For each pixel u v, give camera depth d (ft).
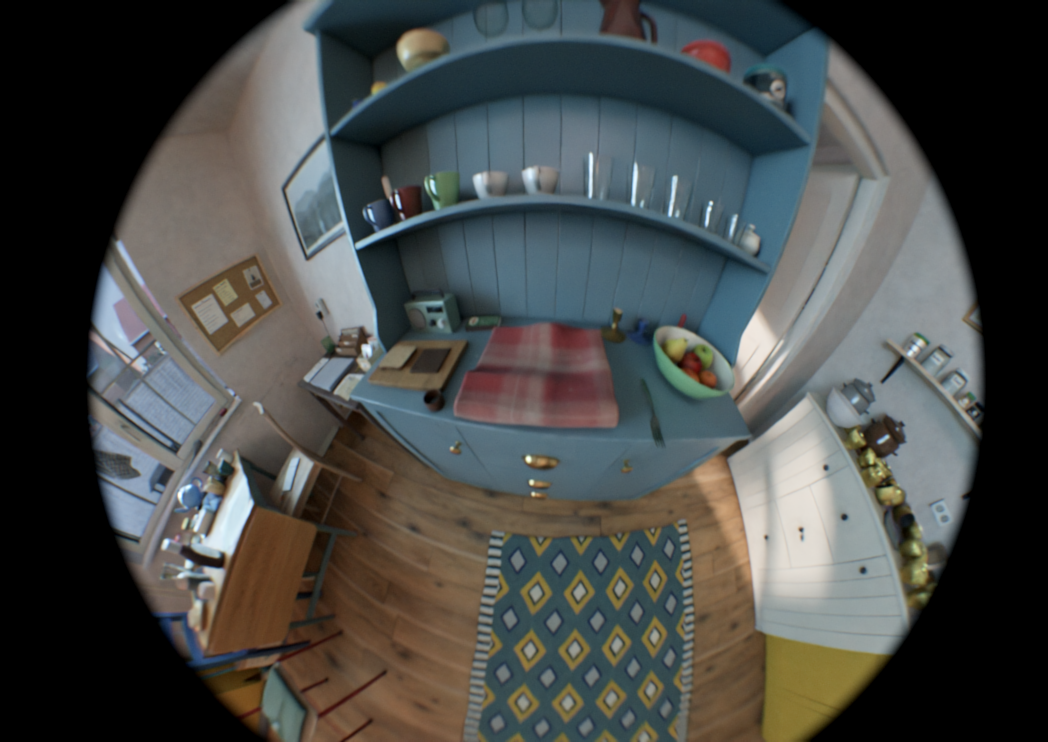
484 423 1.159
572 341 1.578
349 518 2.268
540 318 2.069
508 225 1.359
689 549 2.025
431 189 0.748
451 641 1.062
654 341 1.370
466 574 2.076
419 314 1.795
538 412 1.088
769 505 1.489
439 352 1.555
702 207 0.834
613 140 0.655
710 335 1.526
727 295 1.182
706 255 1.141
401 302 1.812
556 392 1.199
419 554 2.187
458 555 2.320
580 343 1.577
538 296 1.879
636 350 1.700
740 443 3.464
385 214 0.914
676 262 1.309
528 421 1.084
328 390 1.840
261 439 1.315
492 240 1.474
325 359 2.467
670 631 0.947
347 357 2.448
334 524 2.027
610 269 1.546
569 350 1.550
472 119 0.573
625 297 1.722
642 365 1.546
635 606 1.506
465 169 0.939
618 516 2.855
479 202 0.825
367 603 1.119
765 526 1.363
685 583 1.554
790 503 1.040
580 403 1.092
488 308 2.043
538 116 0.574
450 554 2.310
